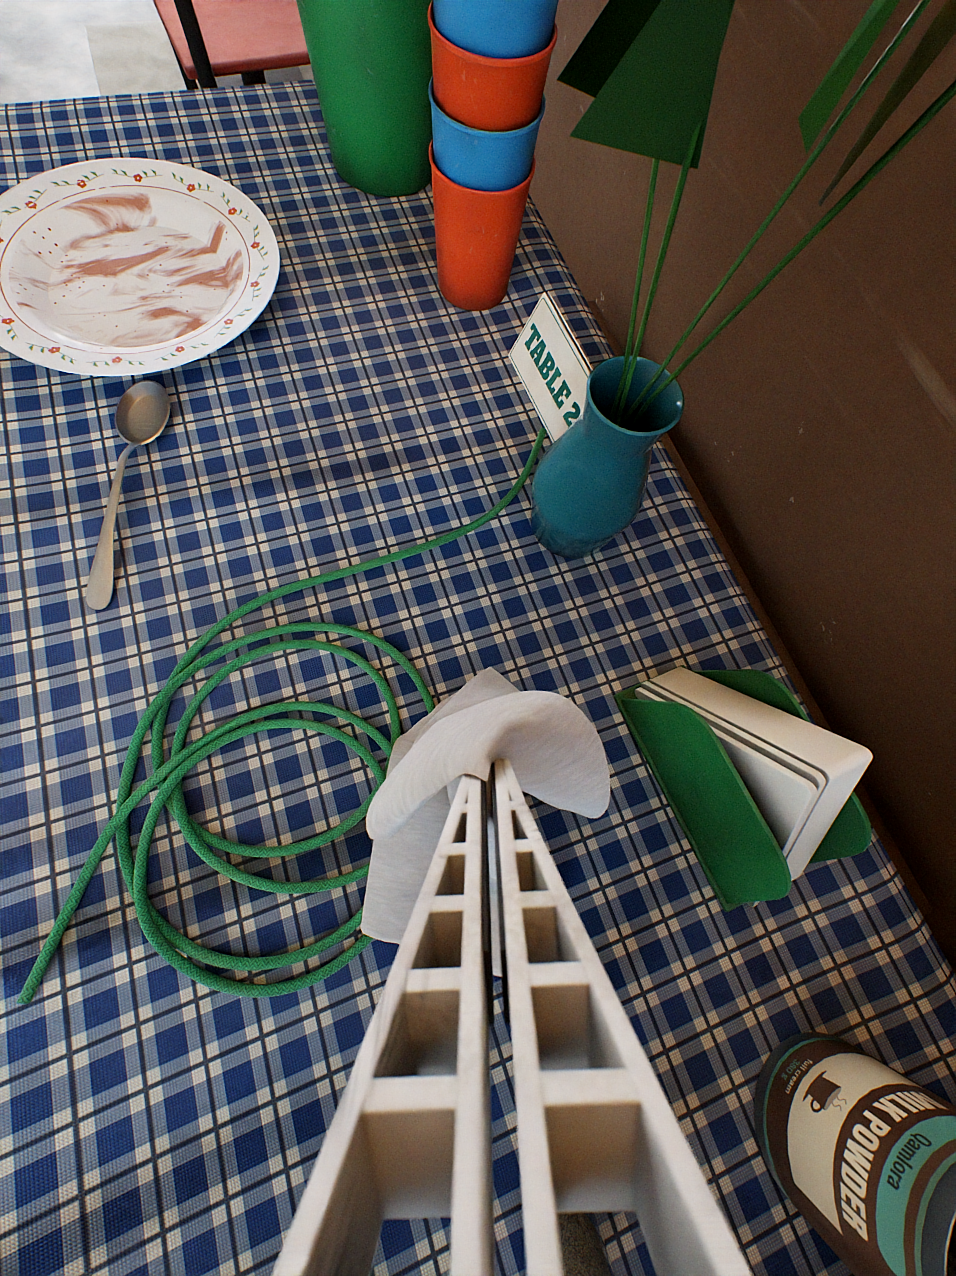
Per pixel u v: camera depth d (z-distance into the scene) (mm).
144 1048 259
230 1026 265
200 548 348
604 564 372
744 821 251
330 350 413
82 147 459
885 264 496
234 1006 268
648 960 292
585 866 305
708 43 118
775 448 674
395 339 423
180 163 465
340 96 409
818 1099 244
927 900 663
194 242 431
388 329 426
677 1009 286
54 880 277
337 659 332
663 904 302
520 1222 251
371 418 396
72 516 347
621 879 305
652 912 301
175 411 381
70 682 312
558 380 386
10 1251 229
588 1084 55
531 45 288
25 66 1618
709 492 817
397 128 426
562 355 378
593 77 161
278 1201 246
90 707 308
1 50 1631
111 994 264
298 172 476
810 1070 258
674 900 304
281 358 406
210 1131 252
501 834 98
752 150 588
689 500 396
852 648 654
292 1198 246
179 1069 258
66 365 359
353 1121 53
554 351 384
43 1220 234
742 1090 276
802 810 225
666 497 390
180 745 302
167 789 287
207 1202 243
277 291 428
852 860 315
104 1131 247
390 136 430
